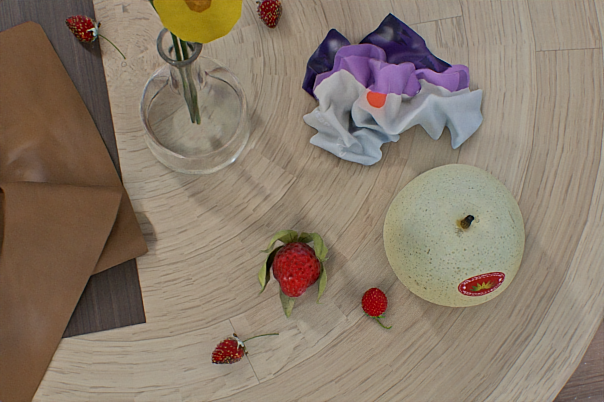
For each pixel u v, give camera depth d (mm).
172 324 781
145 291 785
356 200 802
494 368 779
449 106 789
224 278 788
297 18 829
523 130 815
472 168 748
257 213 798
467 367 778
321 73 797
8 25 823
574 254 797
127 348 777
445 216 722
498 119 816
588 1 837
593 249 798
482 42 828
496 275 730
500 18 832
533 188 806
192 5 573
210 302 784
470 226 730
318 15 830
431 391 775
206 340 779
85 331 777
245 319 782
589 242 799
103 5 828
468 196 726
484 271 725
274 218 798
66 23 810
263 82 818
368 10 832
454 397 774
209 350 777
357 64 787
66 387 770
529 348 782
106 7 828
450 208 722
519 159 810
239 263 790
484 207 726
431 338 782
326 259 761
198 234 794
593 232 800
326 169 806
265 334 776
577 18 834
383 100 777
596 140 814
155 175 802
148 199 799
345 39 819
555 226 800
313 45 825
